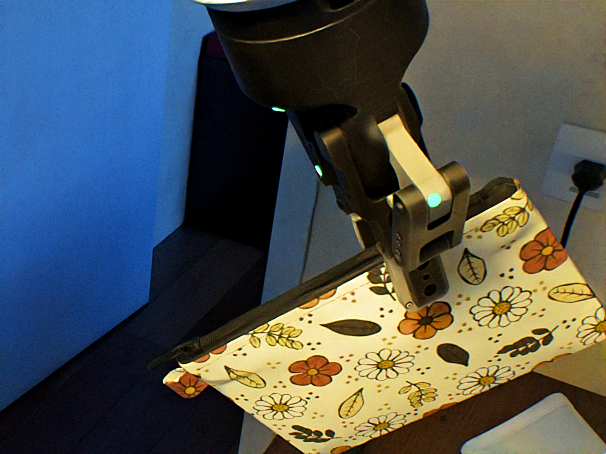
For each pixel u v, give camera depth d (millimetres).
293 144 1180
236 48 346
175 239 2842
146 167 2284
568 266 442
